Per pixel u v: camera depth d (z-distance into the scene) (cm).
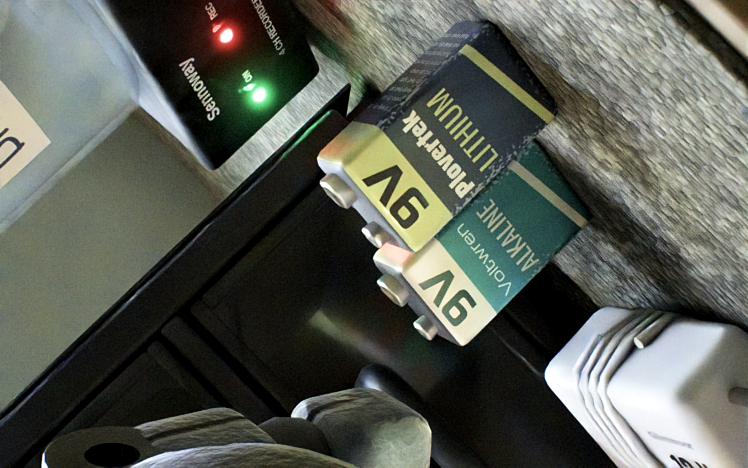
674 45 29.9
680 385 37.3
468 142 36.1
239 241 46.5
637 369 38.9
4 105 42.6
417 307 40.2
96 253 88.7
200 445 21.1
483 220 39.4
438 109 35.8
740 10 28.4
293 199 46.9
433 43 40.5
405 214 35.8
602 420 40.4
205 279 46.3
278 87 48.2
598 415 40.3
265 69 47.3
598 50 32.8
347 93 48.0
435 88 35.7
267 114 48.6
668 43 30.0
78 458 20.7
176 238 89.0
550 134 38.8
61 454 20.7
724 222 34.4
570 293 47.9
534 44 35.2
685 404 37.1
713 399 37.3
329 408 22.6
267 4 45.7
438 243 39.1
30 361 87.4
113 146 89.8
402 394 42.7
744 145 30.7
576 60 34.1
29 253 88.5
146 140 89.9
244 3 45.0
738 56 29.2
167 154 89.9
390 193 35.6
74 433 21.3
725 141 31.3
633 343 39.7
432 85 35.7
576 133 37.4
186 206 89.4
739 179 32.1
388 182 35.6
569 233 40.4
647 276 41.1
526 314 46.5
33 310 87.9
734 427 37.5
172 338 45.9
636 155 35.5
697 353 37.7
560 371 41.5
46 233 88.7
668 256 38.8
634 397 38.4
